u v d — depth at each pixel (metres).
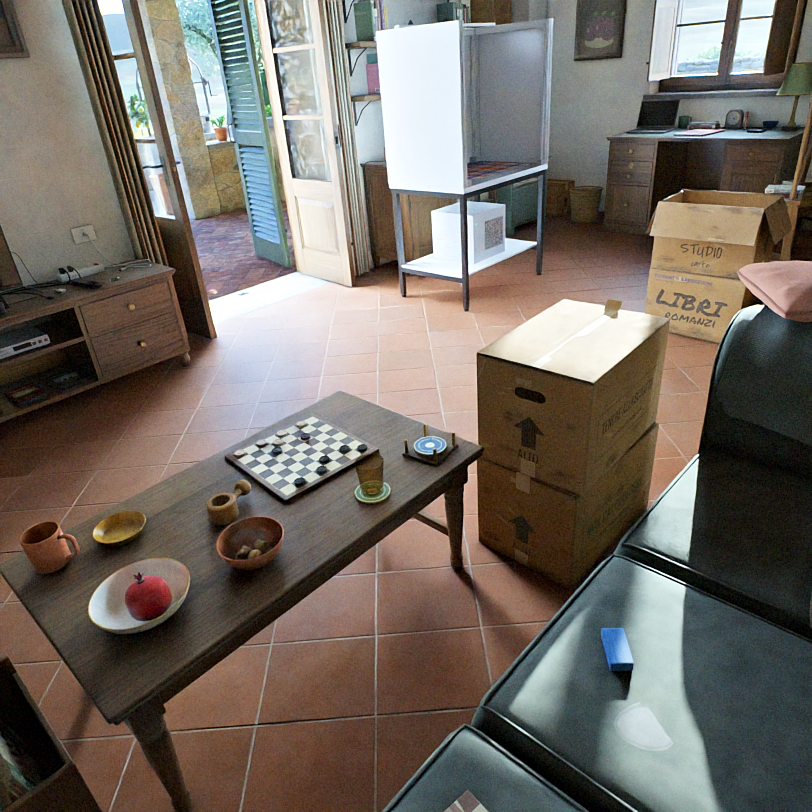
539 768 0.993
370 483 1.556
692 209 3.107
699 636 1.137
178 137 6.909
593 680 1.076
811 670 1.064
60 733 1.571
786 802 0.882
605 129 5.811
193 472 1.756
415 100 3.575
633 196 5.213
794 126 4.609
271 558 1.368
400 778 1.408
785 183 4.102
